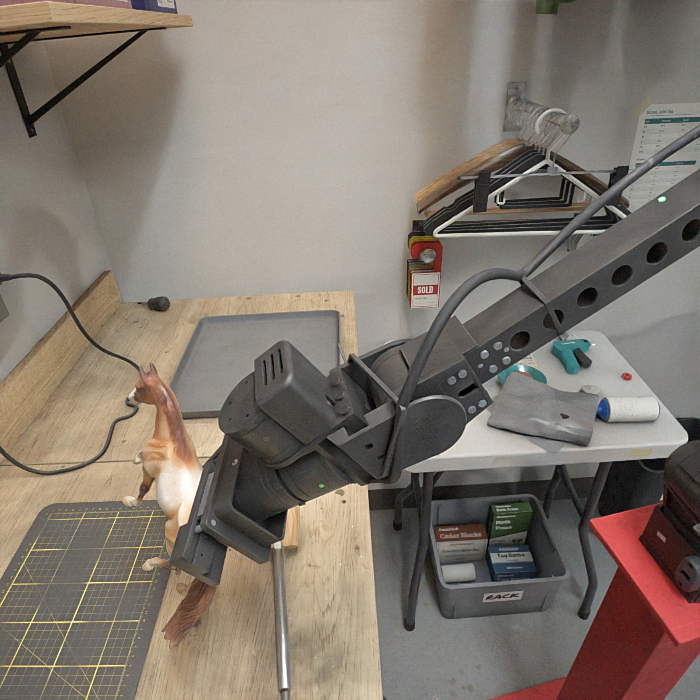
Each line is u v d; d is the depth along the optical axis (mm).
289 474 375
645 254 329
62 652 531
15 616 567
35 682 504
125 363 1019
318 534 653
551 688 1257
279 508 395
